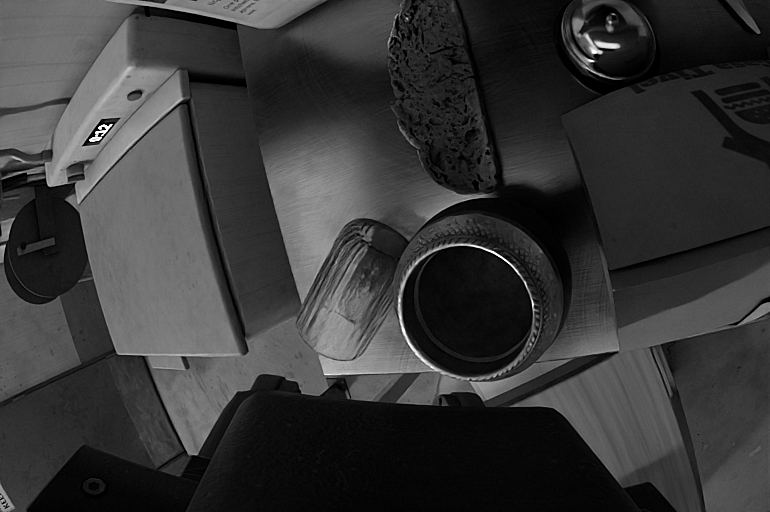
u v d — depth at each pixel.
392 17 0.286
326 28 0.314
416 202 0.320
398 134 0.312
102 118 0.471
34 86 0.422
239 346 0.499
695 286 0.078
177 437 2.405
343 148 0.337
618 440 0.336
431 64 0.272
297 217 0.376
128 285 0.618
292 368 1.636
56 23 0.317
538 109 0.258
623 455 0.336
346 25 0.305
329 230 0.363
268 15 0.293
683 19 0.180
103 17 0.378
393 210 0.330
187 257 0.505
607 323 0.271
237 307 0.507
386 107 0.310
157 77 0.439
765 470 0.775
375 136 0.321
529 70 0.253
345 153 0.337
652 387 0.310
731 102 0.089
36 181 0.820
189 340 0.553
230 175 0.517
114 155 0.563
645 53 0.180
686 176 0.087
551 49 0.240
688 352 0.919
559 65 0.241
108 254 0.639
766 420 0.777
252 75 0.362
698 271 0.074
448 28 0.258
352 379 1.501
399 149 0.315
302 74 0.336
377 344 0.370
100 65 0.411
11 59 0.311
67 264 0.940
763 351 0.774
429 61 0.272
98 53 0.462
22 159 0.501
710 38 0.173
